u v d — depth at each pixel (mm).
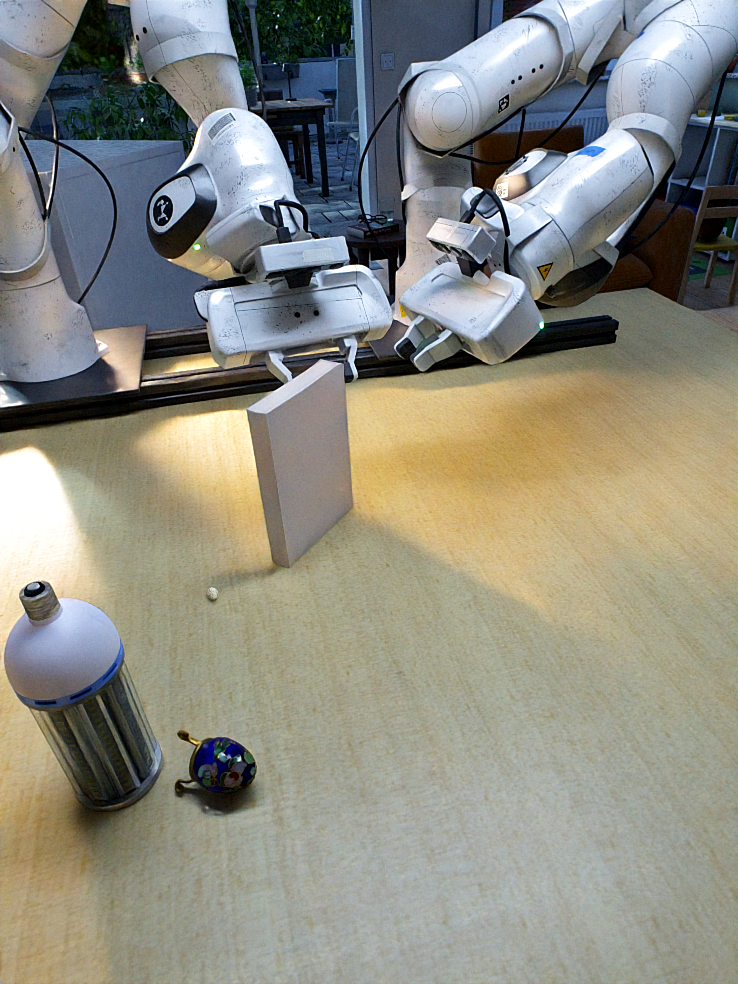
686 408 963
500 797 483
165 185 704
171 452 917
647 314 1285
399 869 444
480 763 506
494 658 591
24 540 764
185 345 1204
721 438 889
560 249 652
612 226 668
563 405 986
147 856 458
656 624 617
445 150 968
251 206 619
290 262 627
